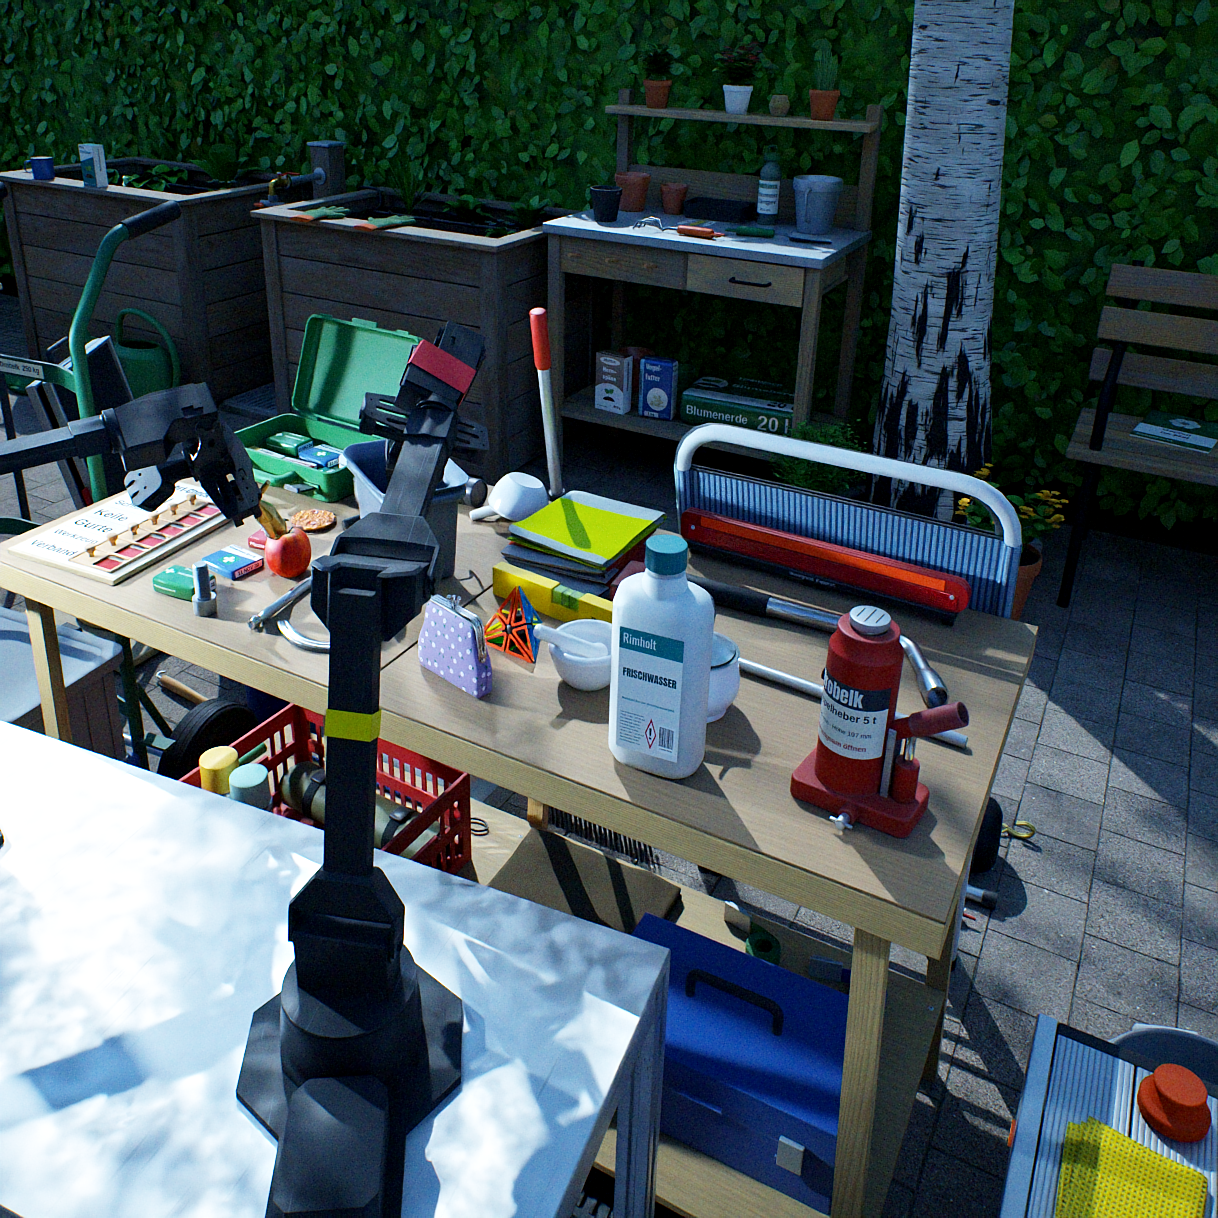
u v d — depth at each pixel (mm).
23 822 1310
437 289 3723
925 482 1445
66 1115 969
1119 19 3213
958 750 1221
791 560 1554
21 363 1896
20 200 4639
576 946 1159
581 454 4169
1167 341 3207
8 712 1777
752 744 1221
